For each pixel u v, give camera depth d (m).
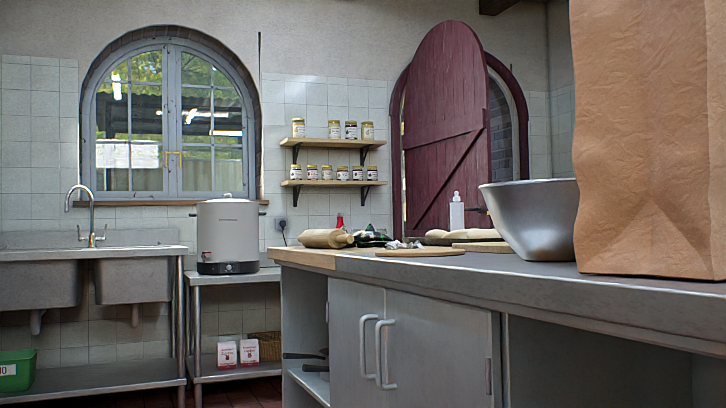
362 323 1.230
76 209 3.638
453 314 0.953
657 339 0.584
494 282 0.809
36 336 3.535
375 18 4.379
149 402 3.491
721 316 0.498
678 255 0.622
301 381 1.953
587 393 0.898
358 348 1.353
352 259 1.326
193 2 3.934
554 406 0.877
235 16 4.025
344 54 4.284
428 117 4.014
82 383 3.143
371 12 4.370
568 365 0.889
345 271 1.370
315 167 4.044
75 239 3.611
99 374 3.336
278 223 4.013
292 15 4.163
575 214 0.910
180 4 3.905
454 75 3.713
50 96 3.616
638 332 0.606
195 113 5.848
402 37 4.448
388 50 4.404
